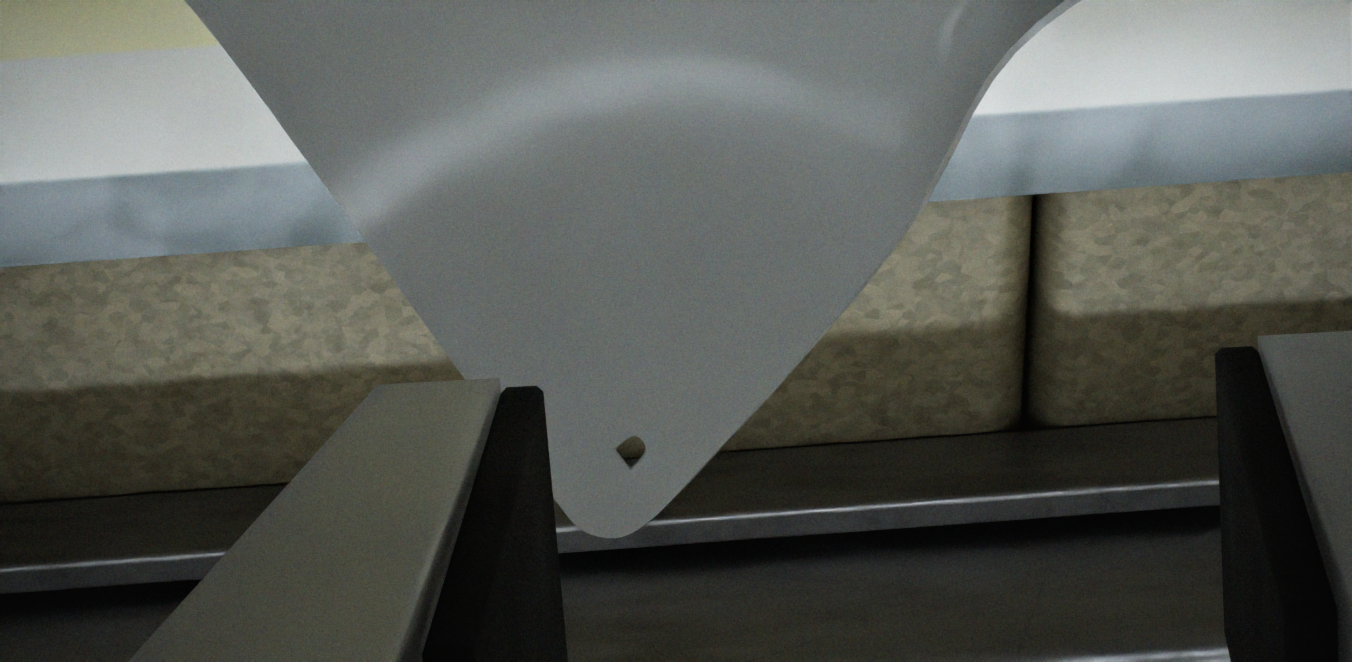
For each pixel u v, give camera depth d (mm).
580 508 446
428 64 438
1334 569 143
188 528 514
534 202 444
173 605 517
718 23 439
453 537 156
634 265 445
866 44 435
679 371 445
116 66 458
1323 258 501
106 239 481
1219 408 172
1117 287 502
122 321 493
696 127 443
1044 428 525
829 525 516
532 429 170
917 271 497
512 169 443
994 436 521
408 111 439
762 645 509
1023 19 426
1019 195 487
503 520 159
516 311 445
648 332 446
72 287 488
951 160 481
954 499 514
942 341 507
